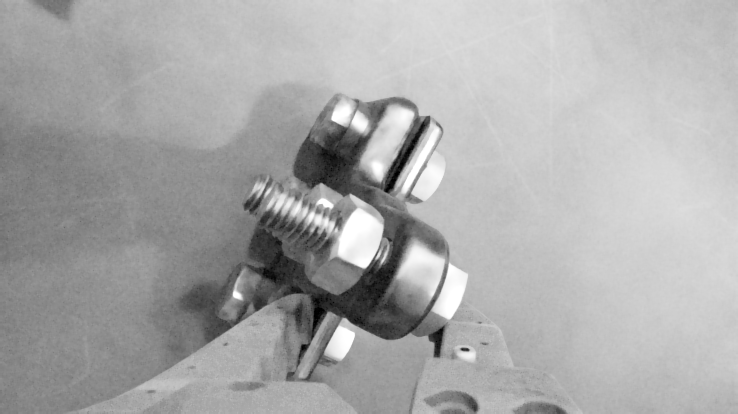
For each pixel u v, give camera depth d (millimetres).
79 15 168
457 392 69
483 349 109
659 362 251
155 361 186
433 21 201
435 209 210
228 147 185
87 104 171
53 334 176
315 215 108
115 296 180
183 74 179
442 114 206
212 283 189
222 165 185
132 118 176
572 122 223
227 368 99
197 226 185
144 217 180
